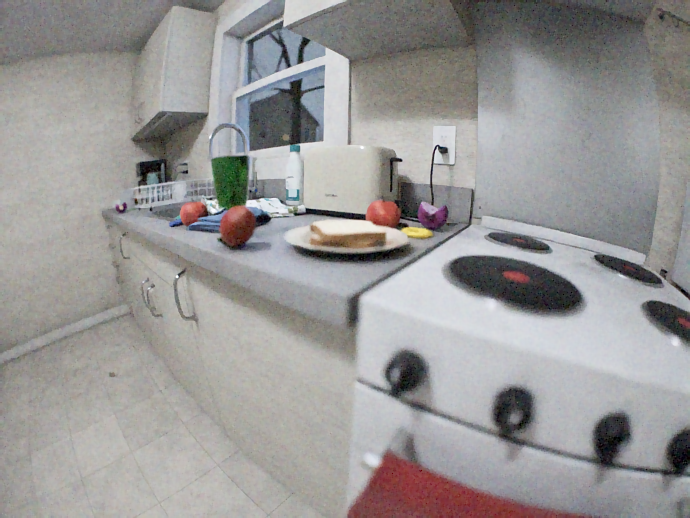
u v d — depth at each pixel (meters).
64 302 1.411
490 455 0.204
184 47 1.054
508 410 0.170
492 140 0.617
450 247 0.443
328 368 0.369
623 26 0.231
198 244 0.449
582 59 0.372
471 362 0.205
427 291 0.269
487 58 0.537
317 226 0.427
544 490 0.170
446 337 0.214
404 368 0.216
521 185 0.607
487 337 0.192
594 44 0.326
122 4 0.698
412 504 0.183
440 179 0.748
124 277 1.469
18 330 1.041
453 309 0.232
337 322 0.276
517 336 0.185
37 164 1.009
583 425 0.147
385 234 0.397
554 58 0.423
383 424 0.278
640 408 0.110
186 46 1.060
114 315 1.810
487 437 0.204
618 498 0.111
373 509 0.220
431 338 0.223
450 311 0.228
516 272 0.312
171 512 0.601
